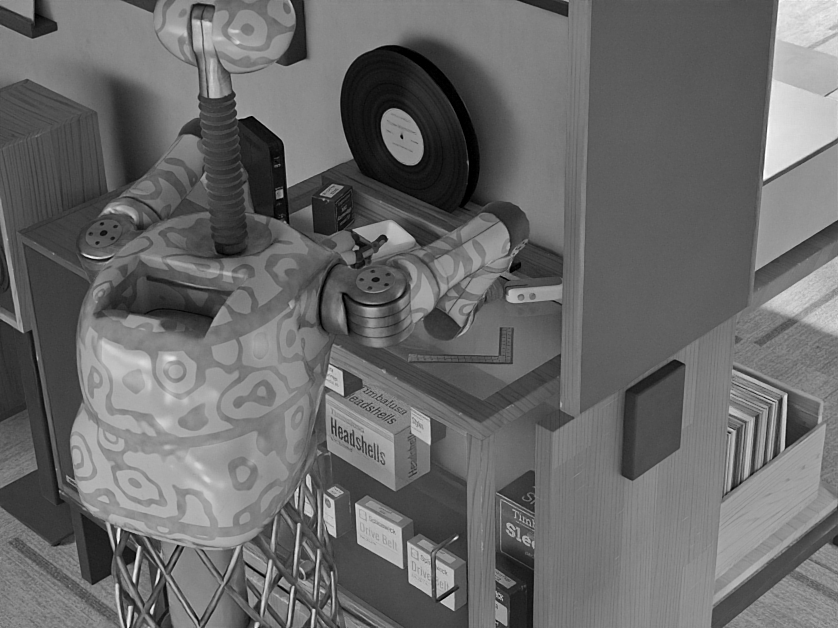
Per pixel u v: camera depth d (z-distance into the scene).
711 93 2.413
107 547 3.619
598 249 2.354
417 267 2.100
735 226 2.590
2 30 3.883
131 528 2.090
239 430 1.998
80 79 3.724
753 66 2.465
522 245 2.238
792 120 3.018
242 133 2.881
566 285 2.368
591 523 2.668
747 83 2.470
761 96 2.510
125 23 3.512
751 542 3.460
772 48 2.480
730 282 2.640
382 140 2.919
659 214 2.430
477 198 2.943
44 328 3.318
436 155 2.833
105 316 1.977
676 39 2.305
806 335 4.375
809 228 3.007
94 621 3.535
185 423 1.967
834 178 3.006
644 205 2.395
